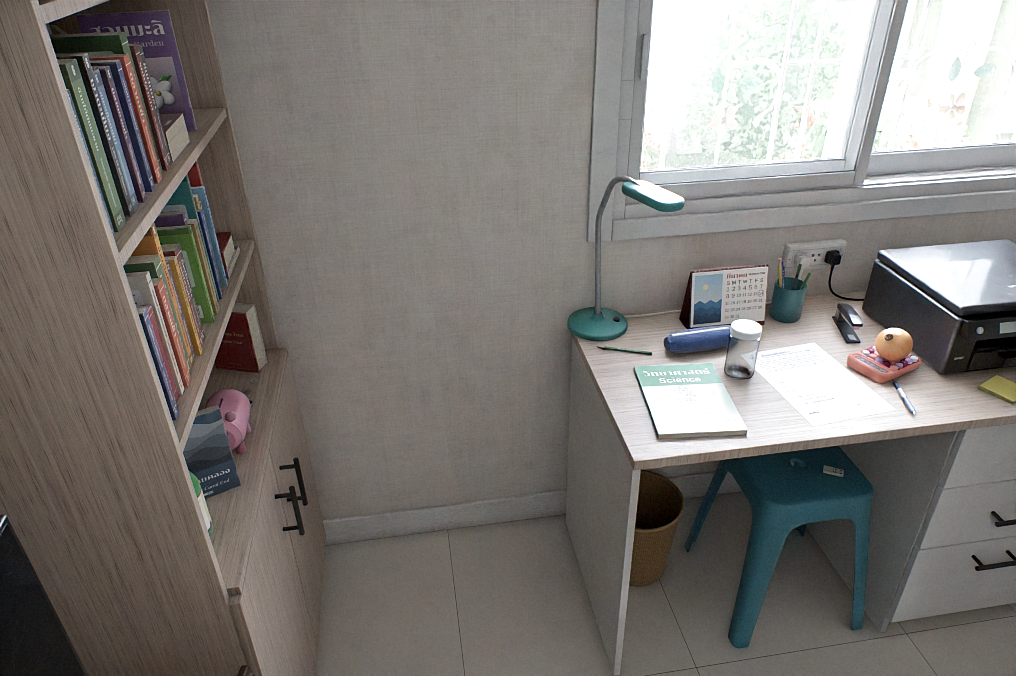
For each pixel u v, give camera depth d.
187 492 1.061
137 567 1.118
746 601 1.885
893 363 1.721
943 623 1.999
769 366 1.755
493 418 2.140
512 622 2.022
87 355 0.926
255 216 1.720
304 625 1.730
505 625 2.014
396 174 1.723
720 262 1.993
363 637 1.988
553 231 1.864
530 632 1.994
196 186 1.387
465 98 1.659
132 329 0.918
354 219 1.763
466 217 1.807
